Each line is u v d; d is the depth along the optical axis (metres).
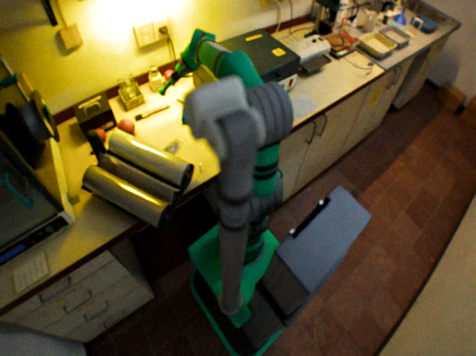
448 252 1.500
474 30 2.151
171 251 1.655
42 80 0.886
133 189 0.748
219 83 0.265
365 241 1.702
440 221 1.782
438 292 1.193
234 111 0.258
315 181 1.989
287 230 1.751
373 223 1.780
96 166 0.781
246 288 0.842
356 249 1.670
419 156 2.164
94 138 0.809
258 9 1.324
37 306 0.782
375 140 2.260
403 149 2.208
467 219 1.604
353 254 1.650
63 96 0.980
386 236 1.721
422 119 2.468
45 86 0.907
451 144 2.270
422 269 1.572
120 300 1.153
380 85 1.554
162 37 1.073
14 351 0.737
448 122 2.463
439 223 1.772
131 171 0.892
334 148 1.735
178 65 0.798
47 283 0.674
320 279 0.420
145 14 0.989
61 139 0.979
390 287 1.515
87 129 0.939
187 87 1.167
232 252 0.416
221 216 0.352
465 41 2.267
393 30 1.591
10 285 0.646
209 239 0.940
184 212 1.820
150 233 1.723
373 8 1.743
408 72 2.128
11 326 0.783
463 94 2.476
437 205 1.864
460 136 2.345
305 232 0.470
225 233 0.368
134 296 1.220
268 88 0.434
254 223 0.671
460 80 2.474
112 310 1.168
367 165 2.089
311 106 1.105
